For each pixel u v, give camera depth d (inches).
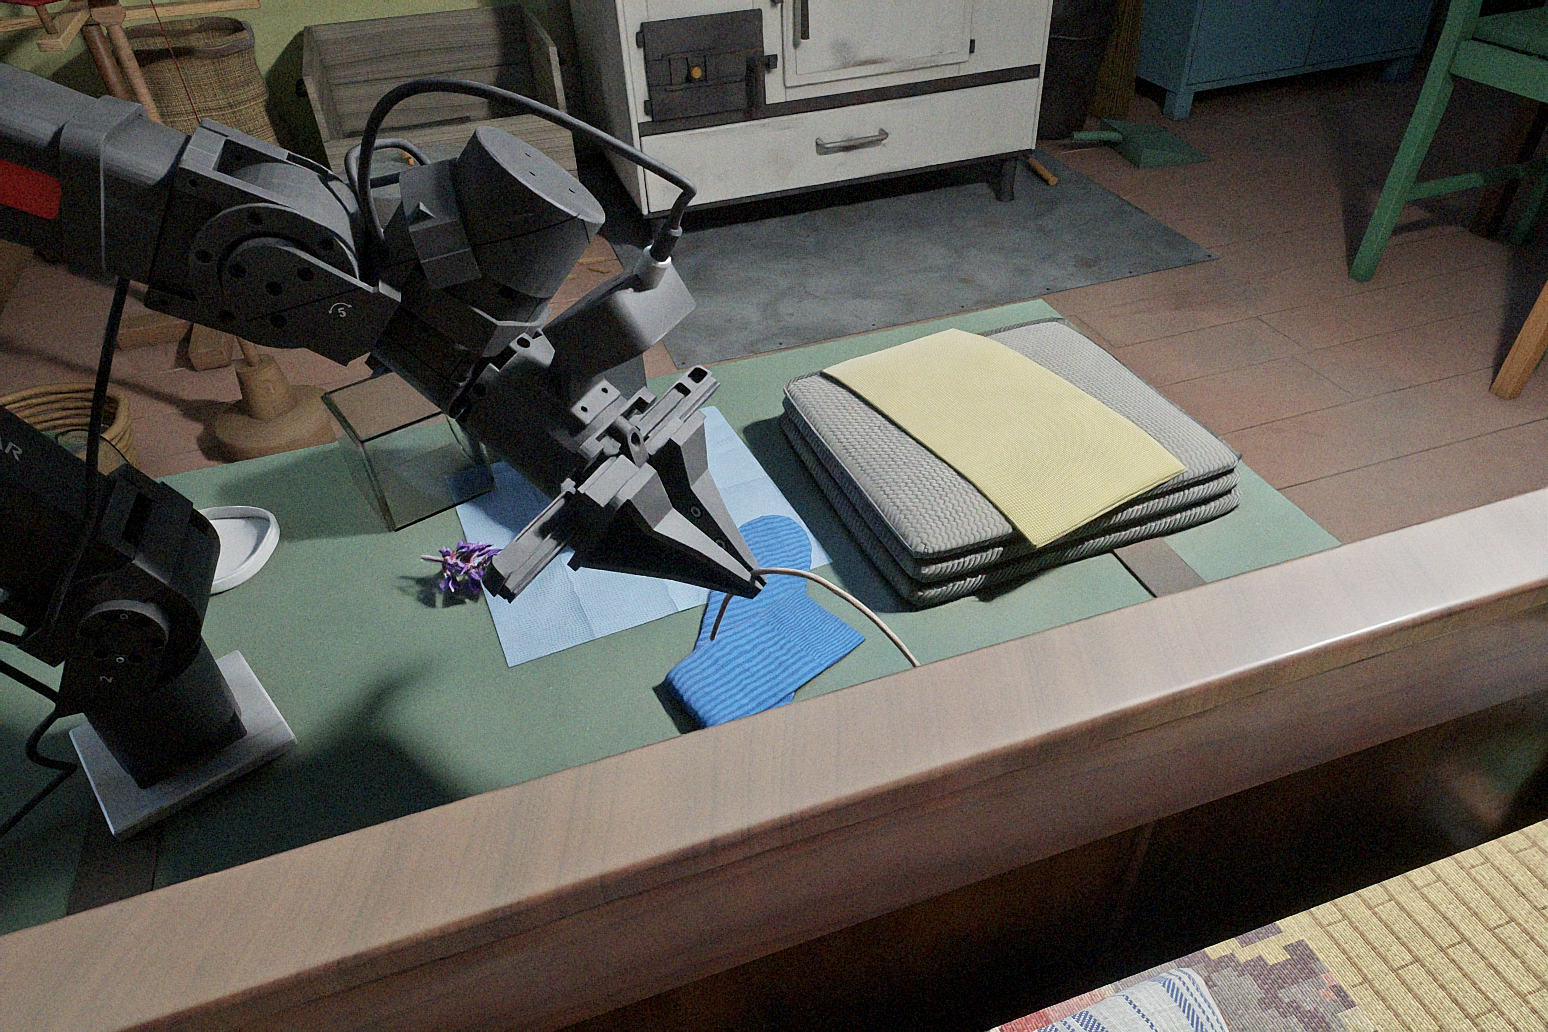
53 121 14.49
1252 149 102.28
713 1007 15.84
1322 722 16.18
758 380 33.65
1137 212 91.30
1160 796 15.87
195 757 21.52
